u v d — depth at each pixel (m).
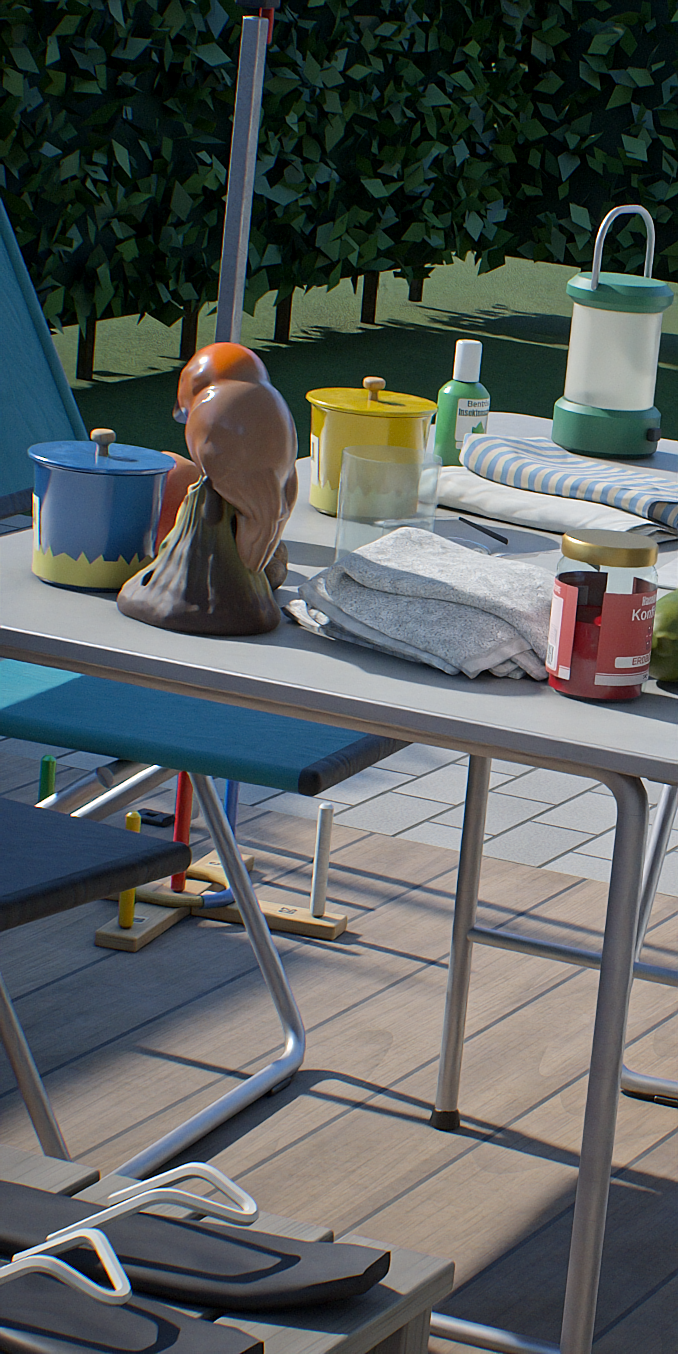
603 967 2.726
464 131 9.320
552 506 3.347
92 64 7.584
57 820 3.290
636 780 2.702
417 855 4.975
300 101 8.401
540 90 9.480
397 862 4.933
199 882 4.686
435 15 8.882
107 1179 2.208
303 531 3.233
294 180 8.398
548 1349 2.791
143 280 7.890
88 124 7.560
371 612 2.819
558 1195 3.845
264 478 2.811
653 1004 4.479
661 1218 3.814
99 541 2.910
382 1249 2.152
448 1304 3.540
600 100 9.501
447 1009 3.972
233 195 4.811
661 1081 4.148
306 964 4.481
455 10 9.173
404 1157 3.901
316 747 3.625
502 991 4.465
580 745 2.641
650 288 3.711
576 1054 4.275
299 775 3.539
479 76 9.211
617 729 2.685
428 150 9.013
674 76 9.353
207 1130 3.880
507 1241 3.709
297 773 3.540
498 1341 2.802
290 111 8.308
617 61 9.470
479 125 9.297
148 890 4.630
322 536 3.221
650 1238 3.758
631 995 4.503
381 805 5.190
